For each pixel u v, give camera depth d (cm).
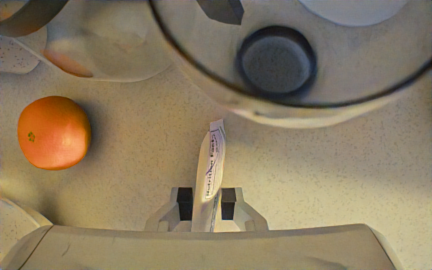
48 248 10.1
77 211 21.5
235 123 17.1
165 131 18.3
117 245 10.7
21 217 22.5
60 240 10.5
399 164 15.1
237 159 17.5
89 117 19.6
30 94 20.8
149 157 18.9
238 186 17.8
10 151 22.6
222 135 15.4
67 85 19.7
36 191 22.4
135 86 18.3
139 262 10.0
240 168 17.5
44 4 7.5
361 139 15.5
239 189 16.1
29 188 22.6
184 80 17.5
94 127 19.7
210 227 15.2
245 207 14.5
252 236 11.5
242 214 14.5
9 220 22.9
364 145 15.5
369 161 15.5
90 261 9.7
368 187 15.8
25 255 9.5
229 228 18.4
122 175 19.7
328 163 16.2
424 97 14.1
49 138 15.5
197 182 14.0
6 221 23.0
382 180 15.5
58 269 9.2
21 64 18.5
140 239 11.1
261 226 13.0
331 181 16.3
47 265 9.3
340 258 10.2
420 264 15.6
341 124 15.6
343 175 16.1
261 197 17.5
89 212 21.2
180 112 17.9
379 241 10.9
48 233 10.8
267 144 16.9
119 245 10.7
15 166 22.7
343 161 15.9
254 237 11.5
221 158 15.1
